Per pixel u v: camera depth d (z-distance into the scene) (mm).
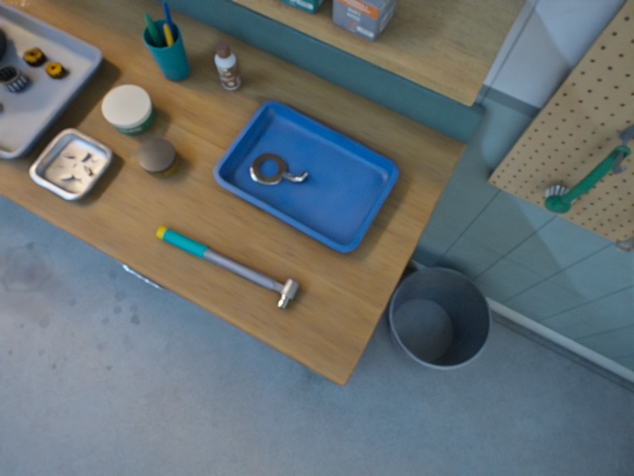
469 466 1584
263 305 846
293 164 936
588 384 1679
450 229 1376
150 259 870
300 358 816
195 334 1713
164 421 1614
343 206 908
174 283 856
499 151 968
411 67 608
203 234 888
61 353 1683
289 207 905
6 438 1588
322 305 847
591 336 1536
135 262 868
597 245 1082
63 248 1812
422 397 1654
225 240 885
